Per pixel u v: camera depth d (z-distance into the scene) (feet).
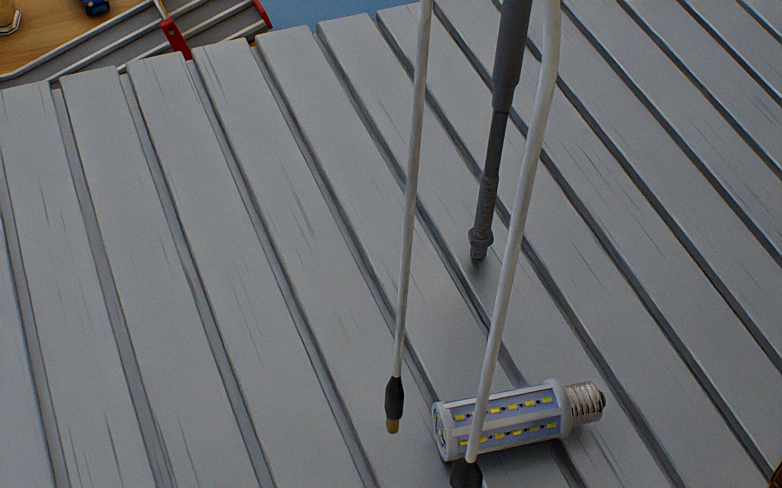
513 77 1.941
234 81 2.760
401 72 2.813
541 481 1.969
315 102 2.712
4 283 2.250
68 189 2.458
